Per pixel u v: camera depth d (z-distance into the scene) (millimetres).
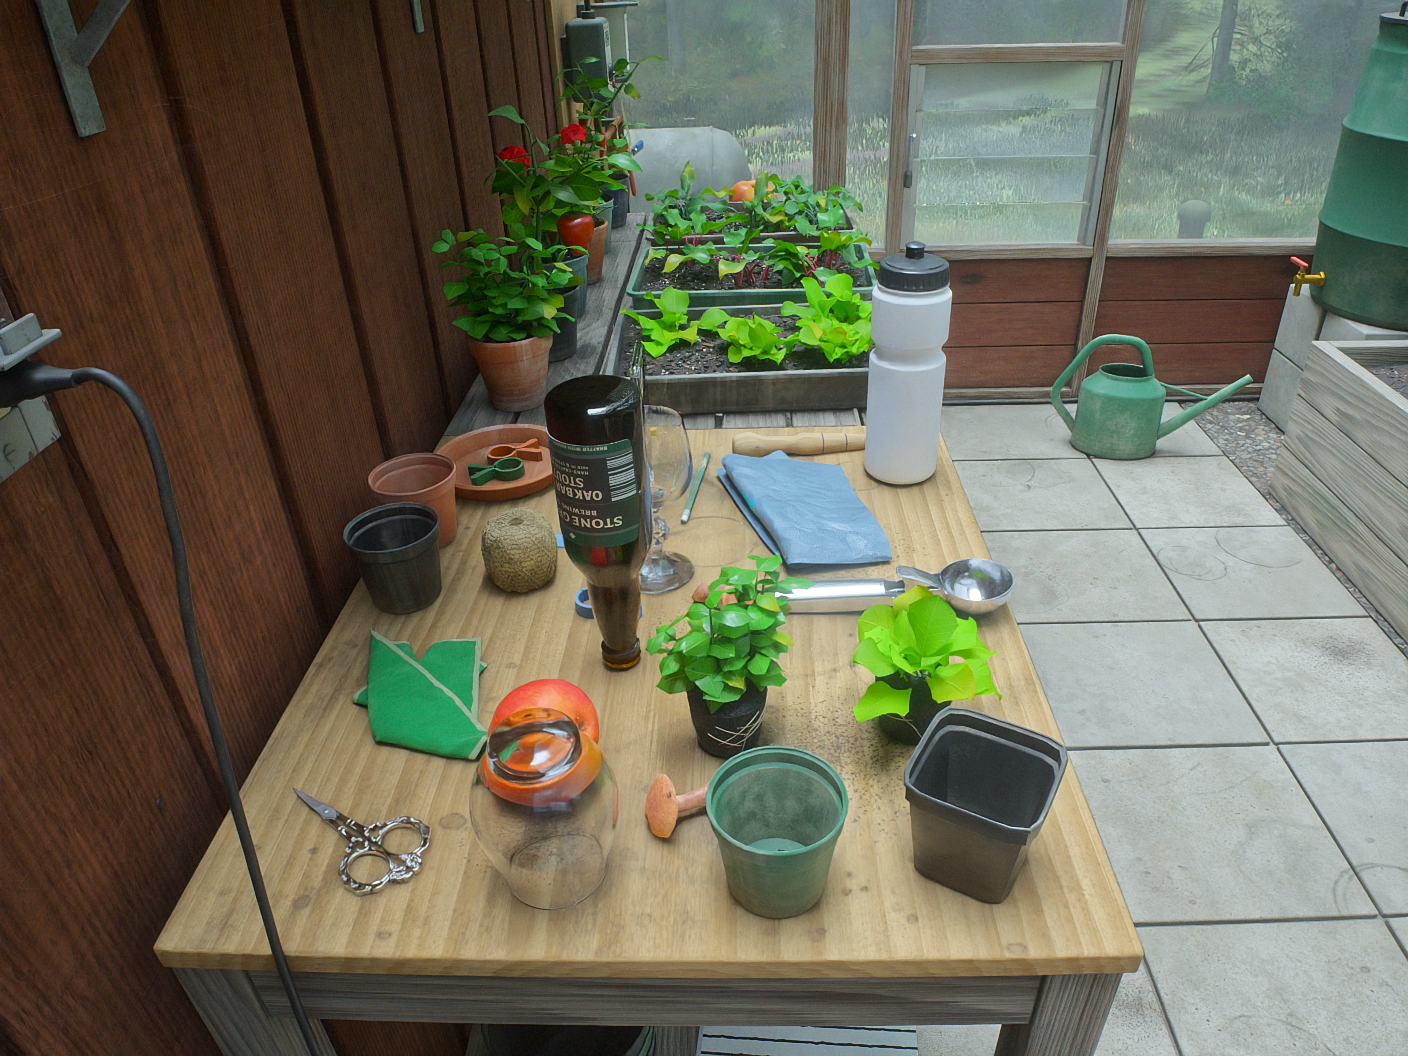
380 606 819
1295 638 1967
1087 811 610
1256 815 1581
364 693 722
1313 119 11428
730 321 1161
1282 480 2405
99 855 550
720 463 1031
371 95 987
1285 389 2737
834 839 522
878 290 892
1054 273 2791
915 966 531
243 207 728
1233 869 1492
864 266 1461
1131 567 2211
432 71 1187
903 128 2573
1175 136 10812
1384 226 2269
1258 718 1784
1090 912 546
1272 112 11903
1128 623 2034
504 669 754
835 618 793
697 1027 1010
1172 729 1761
